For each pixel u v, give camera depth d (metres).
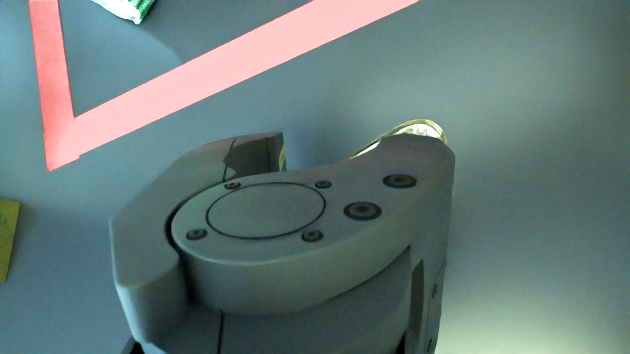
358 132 0.222
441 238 0.113
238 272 0.068
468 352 0.187
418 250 0.096
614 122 0.182
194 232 0.077
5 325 0.292
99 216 0.277
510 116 0.197
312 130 0.232
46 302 0.281
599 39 0.189
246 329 0.070
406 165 0.103
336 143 0.226
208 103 0.260
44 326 0.279
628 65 0.183
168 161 0.264
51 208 0.294
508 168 0.194
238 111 0.251
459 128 0.204
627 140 0.179
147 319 0.066
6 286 0.297
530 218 0.187
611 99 0.183
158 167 0.266
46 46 0.323
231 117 0.253
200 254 0.070
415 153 0.113
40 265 0.289
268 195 0.092
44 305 0.282
